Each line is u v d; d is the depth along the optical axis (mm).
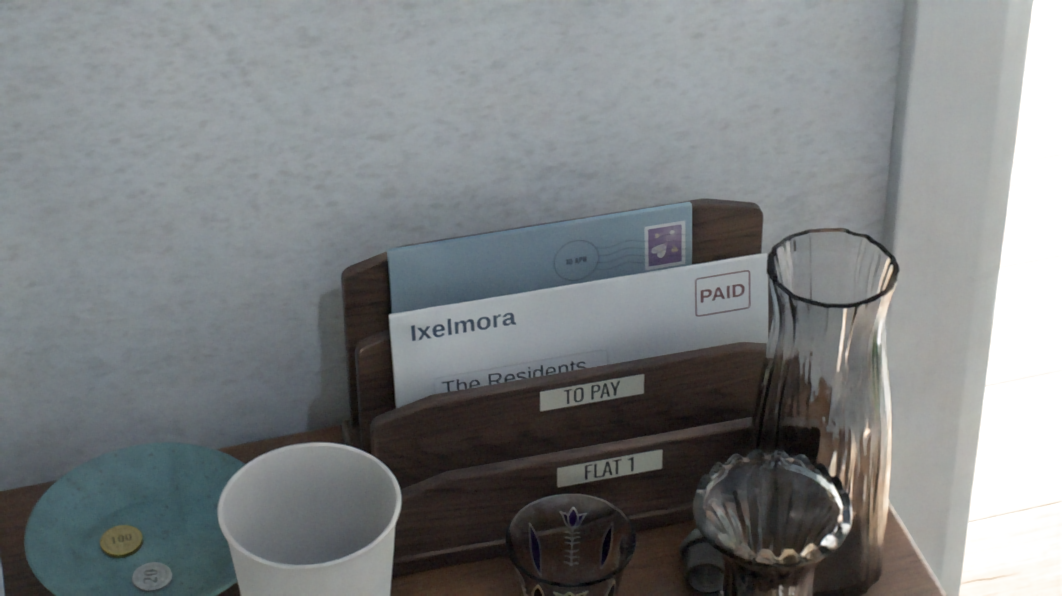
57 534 1316
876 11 1402
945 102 1430
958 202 1476
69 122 1282
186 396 1404
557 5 1334
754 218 1393
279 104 1315
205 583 1297
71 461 1404
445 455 1329
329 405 1439
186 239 1344
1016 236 2954
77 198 1309
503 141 1373
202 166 1322
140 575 1300
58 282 1335
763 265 1362
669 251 1382
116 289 1349
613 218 1362
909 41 1405
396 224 1382
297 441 1409
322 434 1414
